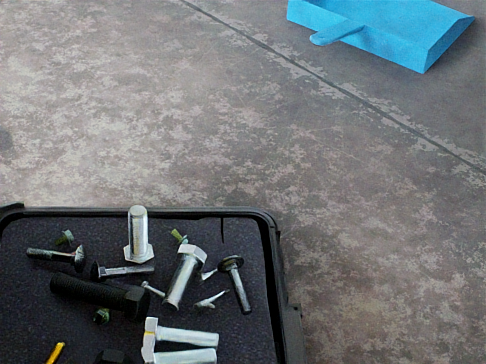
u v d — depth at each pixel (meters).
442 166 1.258
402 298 1.069
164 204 1.165
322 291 1.070
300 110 1.333
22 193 1.164
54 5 1.516
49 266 0.971
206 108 1.323
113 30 1.466
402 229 1.158
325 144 1.277
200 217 1.046
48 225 1.017
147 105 1.320
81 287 0.921
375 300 1.064
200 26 1.489
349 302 1.060
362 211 1.179
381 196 1.203
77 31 1.458
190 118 1.303
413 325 1.038
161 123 1.290
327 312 1.046
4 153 1.221
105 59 1.402
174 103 1.327
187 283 0.942
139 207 0.944
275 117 1.317
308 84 1.384
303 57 1.439
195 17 1.510
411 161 1.261
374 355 1.002
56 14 1.494
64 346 0.879
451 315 1.053
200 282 0.960
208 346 0.888
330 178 1.224
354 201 1.192
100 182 1.189
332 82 1.392
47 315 0.919
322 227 1.152
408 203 1.196
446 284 1.090
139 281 0.963
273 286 0.997
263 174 1.221
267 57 1.432
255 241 1.020
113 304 0.912
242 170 1.225
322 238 1.137
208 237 1.019
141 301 0.903
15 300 0.931
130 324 0.919
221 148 1.257
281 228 1.146
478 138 1.311
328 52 1.454
